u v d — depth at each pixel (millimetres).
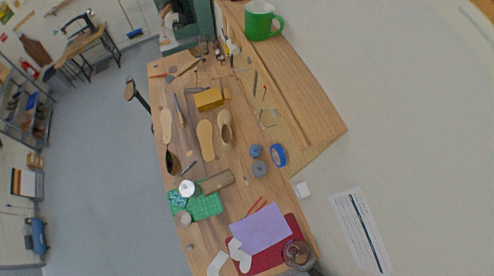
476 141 117
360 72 293
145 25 2554
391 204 296
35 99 1804
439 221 181
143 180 1881
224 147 1083
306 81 433
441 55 138
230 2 593
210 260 849
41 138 1905
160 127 1171
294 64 456
